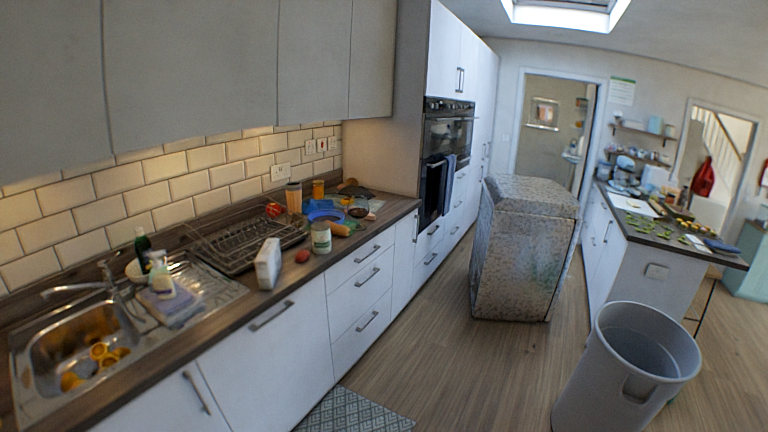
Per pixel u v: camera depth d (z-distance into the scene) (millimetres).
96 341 739
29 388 405
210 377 757
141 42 557
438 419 1422
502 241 1942
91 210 785
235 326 802
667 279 1472
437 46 1660
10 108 335
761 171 2059
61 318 643
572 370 1689
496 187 2116
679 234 1579
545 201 1817
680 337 1028
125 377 534
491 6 2129
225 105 853
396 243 1760
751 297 2156
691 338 959
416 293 2518
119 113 567
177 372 652
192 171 1151
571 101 5142
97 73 487
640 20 1596
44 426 345
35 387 415
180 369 660
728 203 3345
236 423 870
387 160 1931
